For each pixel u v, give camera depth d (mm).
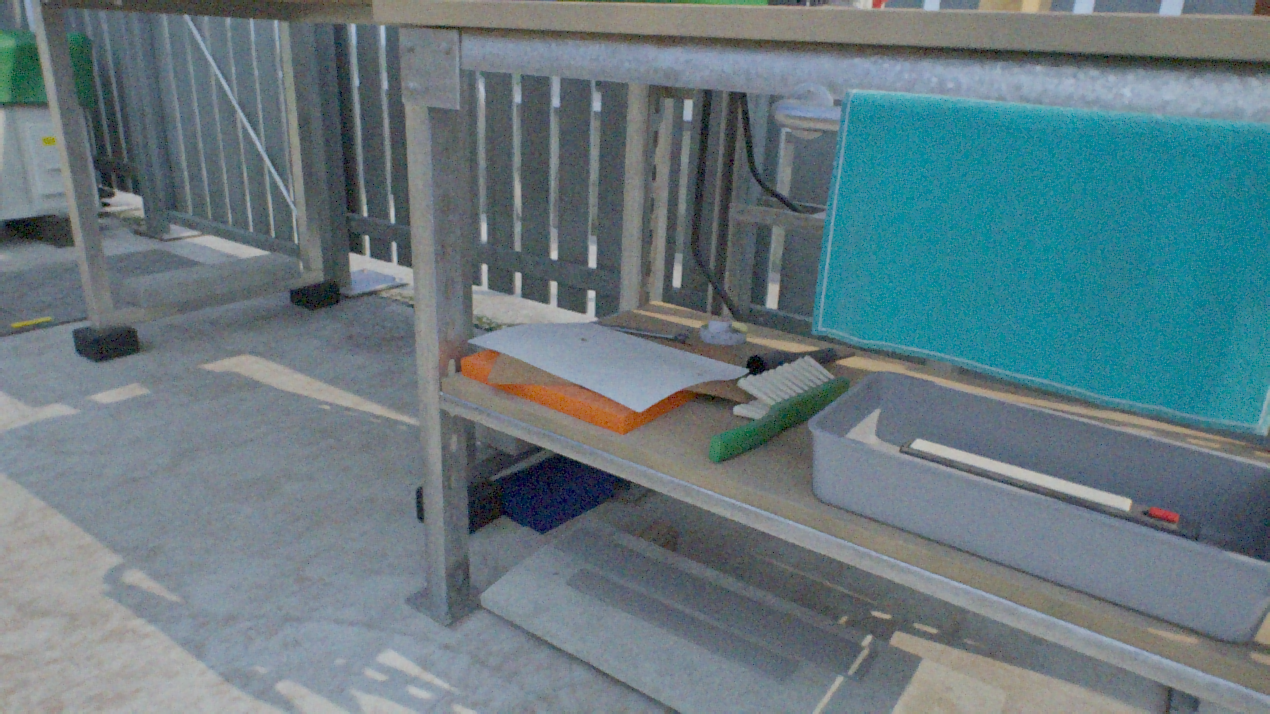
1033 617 675
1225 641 617
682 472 843
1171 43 513
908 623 1169
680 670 998
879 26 607
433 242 964
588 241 2029
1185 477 764
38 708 950
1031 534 672
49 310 2207
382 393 1825
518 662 1058
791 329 1736
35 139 2745
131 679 998
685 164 3091
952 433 875
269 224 2708
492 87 2065
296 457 1534
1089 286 512
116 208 3393
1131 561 634
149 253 2795
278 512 1357
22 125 2723
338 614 1128
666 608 1089
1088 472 809
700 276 1864
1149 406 504
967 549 709
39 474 1433
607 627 1063
